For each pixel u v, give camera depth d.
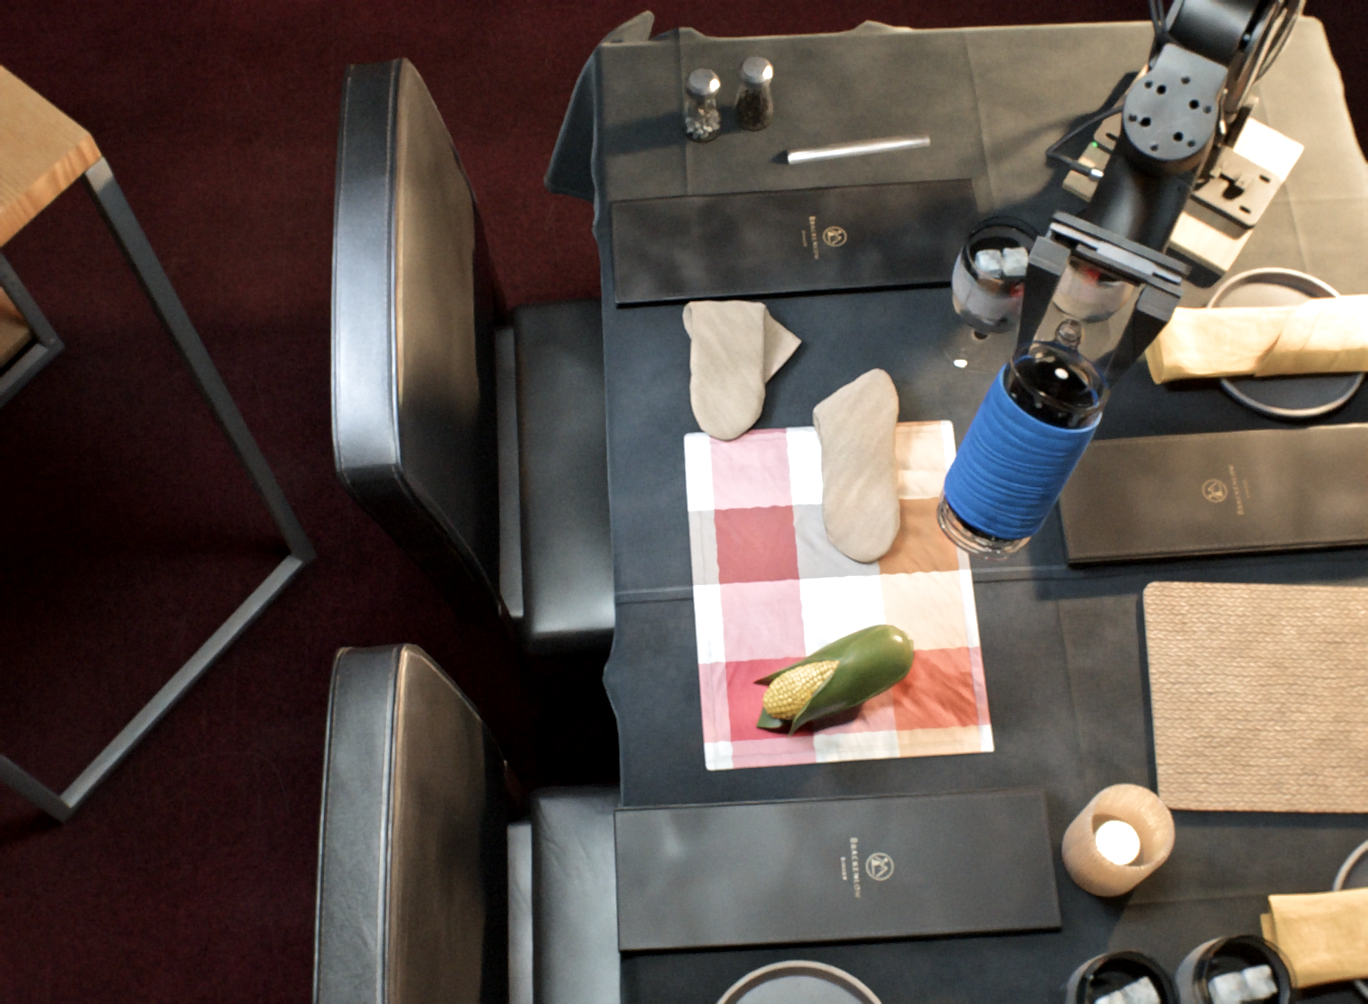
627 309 1.630
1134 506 1.522
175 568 2.330
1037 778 1.428
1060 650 1.477
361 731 1.265
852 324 1.620
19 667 2.270
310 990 2.084
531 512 1.840
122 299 2.519
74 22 2.753
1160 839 1.342
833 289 1.625
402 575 2.323
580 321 1.938
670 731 1.450
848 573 1.510
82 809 2.185
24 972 2.094
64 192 2.605
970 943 1.370
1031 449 1.130
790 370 1.599
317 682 2.258
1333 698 1.451
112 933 2.115
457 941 1.313
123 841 2.166
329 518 2.361
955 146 1.709
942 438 1.566
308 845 2.163
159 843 2.165
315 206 2.586
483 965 1.382
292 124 2.654
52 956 2.103
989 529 1.181
